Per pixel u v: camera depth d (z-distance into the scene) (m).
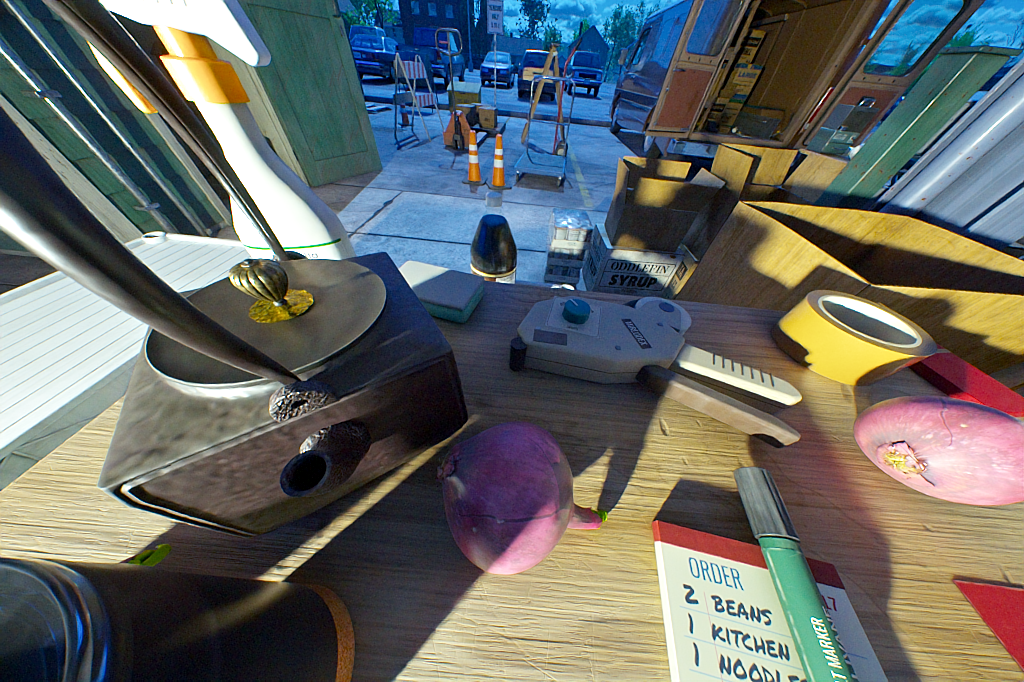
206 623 0.063
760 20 4.241
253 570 0.139
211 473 0.097
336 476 0.091
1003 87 0.641
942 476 0.162
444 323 0.281
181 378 0.094
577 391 0.233
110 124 1.294
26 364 0.443
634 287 1.539
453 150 4.053
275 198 0.203
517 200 2.727
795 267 0.428
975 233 0.662
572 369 0.232
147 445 0.087
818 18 3.375
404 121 5.174
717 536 0.159
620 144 5.565
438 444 0.192
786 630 0.133
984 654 0.138
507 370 0.244
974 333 0.384
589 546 0.157
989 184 0.676
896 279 0.565
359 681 0.117
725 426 0.220
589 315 0.247
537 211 2.557
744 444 0.210
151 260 0.667
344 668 0.112
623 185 1.246
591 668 0.125
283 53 2.032
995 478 0.150
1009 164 0.650
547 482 0.114
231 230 1.866
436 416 0.156
